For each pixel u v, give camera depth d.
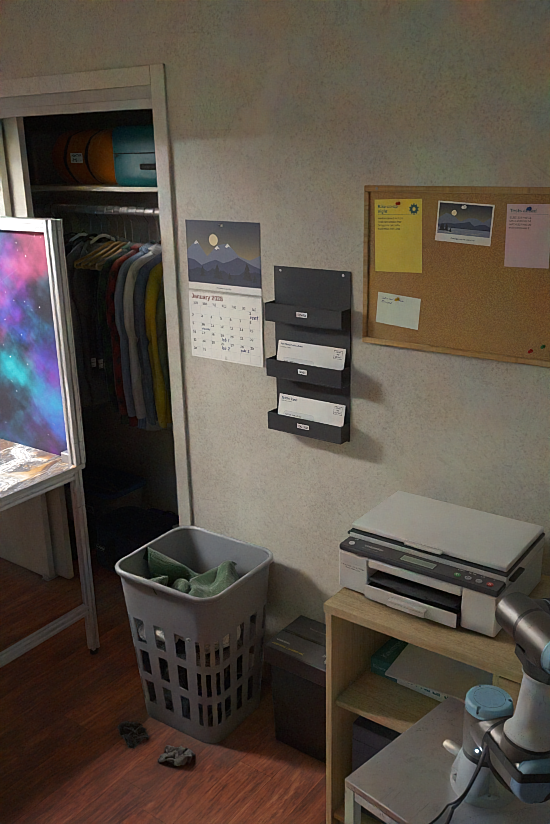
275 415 2.517
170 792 2.438
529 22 1.834
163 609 2.523
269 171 2.356
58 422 2.917
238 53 2.312
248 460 2.710
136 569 2.702
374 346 2.302
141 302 3.102
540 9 1.813
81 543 2.960
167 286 2.702
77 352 3.435
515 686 1.777
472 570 1.930
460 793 1.585
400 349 2.255
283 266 2.411
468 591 1.886
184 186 2.560
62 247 2.652
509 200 1.955
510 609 1.461
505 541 1.996
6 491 2.661
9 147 3.107
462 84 1.960
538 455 2.096
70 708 2.815
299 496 2.618
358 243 2.245
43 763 2.565
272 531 2.731
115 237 3.519
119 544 3.609
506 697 1.556
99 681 2.955
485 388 2.134
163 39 2.456
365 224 2.198
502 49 1.884
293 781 2.470
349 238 2.257
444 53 1.966
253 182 2.399
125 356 3.231
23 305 2.854
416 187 2.083
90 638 3.090
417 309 2.177
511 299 2.017
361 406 2.383
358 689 2.191
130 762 2.561
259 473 2.696
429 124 2.035
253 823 2.319
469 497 2.249
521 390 2.077
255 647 2.691
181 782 2.475
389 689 2.188
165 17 2.430
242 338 2.578
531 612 1.430
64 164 3.483
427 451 2.290
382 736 2.138
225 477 2.796
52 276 2.669
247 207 2.436
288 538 2.696
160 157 2.571
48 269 2.665
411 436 2.308
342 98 2.157
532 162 1.911
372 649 2.289
